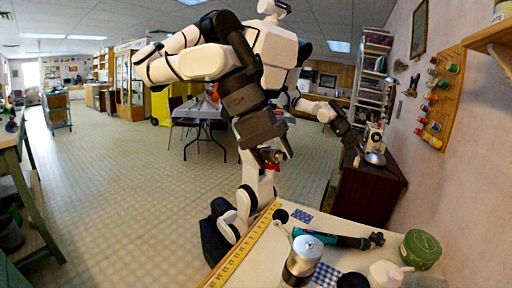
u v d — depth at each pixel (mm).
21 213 761
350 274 273
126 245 1053
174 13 2787
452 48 477
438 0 559
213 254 984
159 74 410
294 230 490
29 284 429
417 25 873
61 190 1358
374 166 989
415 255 344
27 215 774
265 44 602
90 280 710
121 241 1072
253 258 417
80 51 5589
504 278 140
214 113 2222
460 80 436
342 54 5037
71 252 824
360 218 974
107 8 2100
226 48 342
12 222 539
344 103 5550
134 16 2708
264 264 401
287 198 1908
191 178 2087
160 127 3864
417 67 920
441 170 524
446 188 461
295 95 990
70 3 1577
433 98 628
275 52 642
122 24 3092
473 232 269
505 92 234
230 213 1124
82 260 809
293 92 987
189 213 1526
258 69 352
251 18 3051
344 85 5661
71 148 2278
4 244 466
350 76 5489
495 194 233
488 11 259
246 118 379
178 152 2732
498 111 259
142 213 1406
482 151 311
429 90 734
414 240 380
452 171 448
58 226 967
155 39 5029
